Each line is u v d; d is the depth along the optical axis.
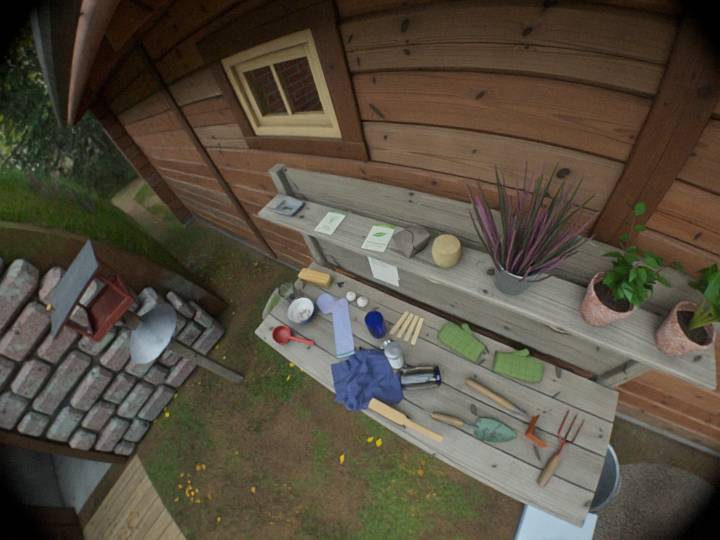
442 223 0.746
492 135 0.643
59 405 1.201
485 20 0.428
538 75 0.461
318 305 1.309
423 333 1.104
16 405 0.935
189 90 1.220
